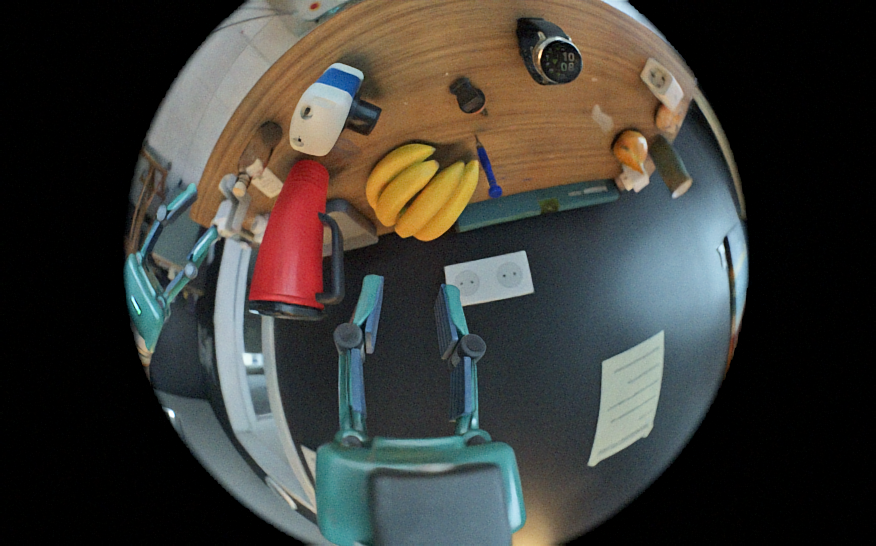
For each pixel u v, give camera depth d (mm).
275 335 516
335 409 377
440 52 124
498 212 368
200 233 1196
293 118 94
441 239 439
